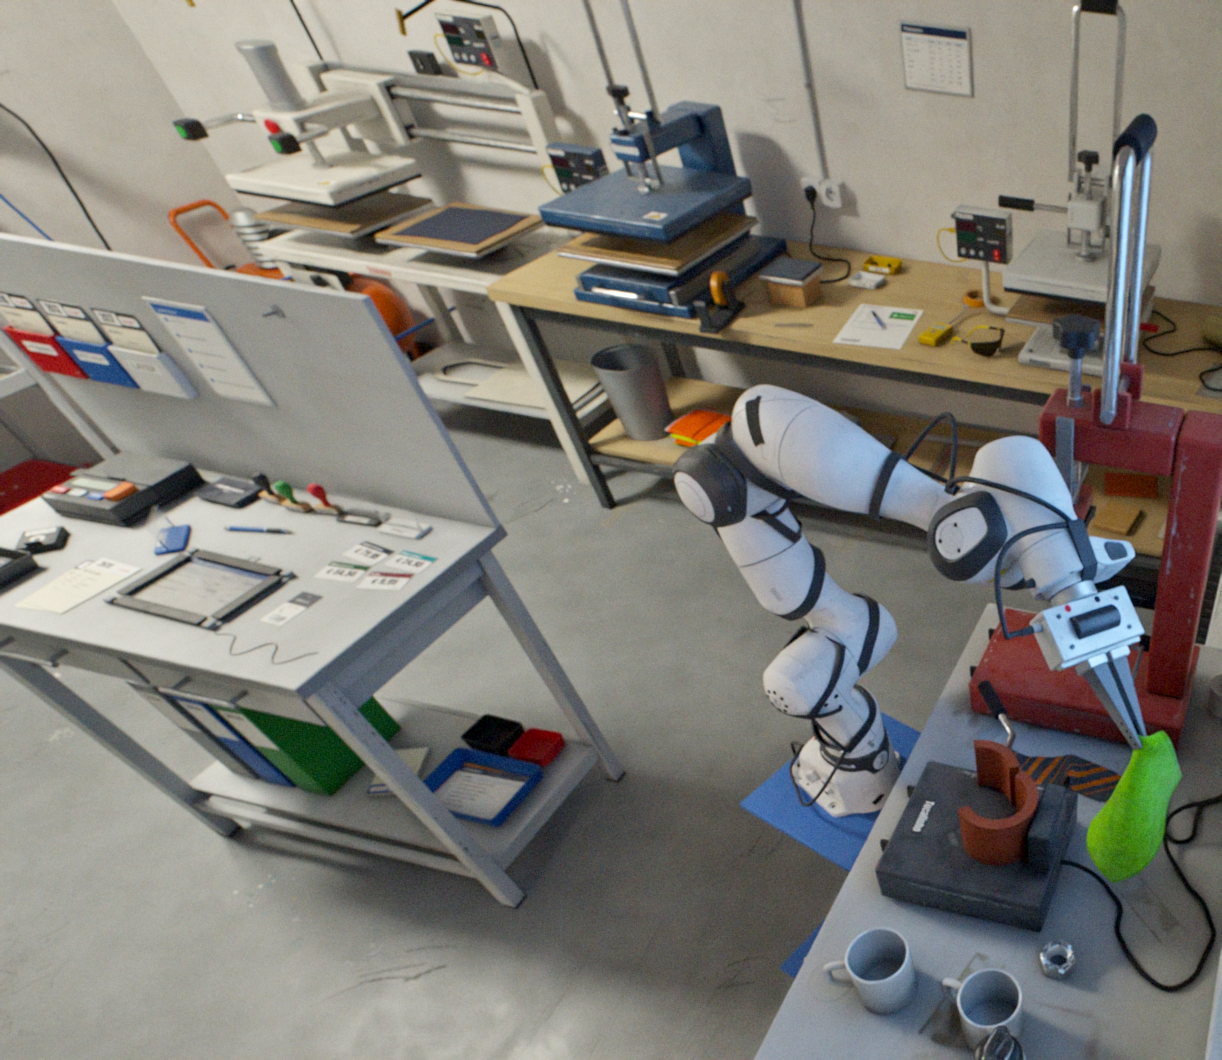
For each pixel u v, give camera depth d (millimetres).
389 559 1713
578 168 2671
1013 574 1014
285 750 1990
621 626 2828
